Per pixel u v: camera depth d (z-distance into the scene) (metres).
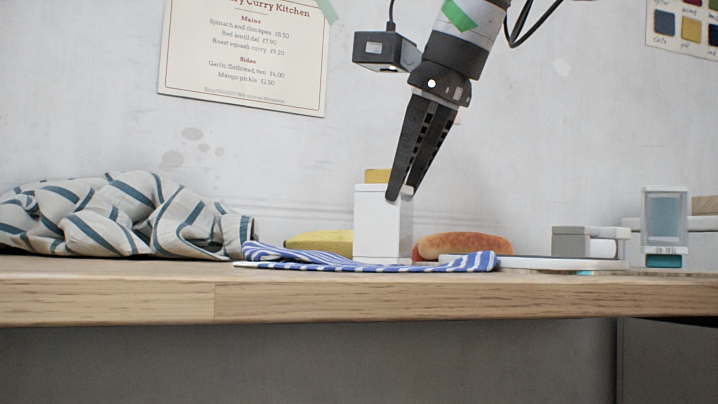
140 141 0.872
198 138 0.901
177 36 0.894
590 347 1.154
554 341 1.124
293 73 0.956
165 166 0.883
